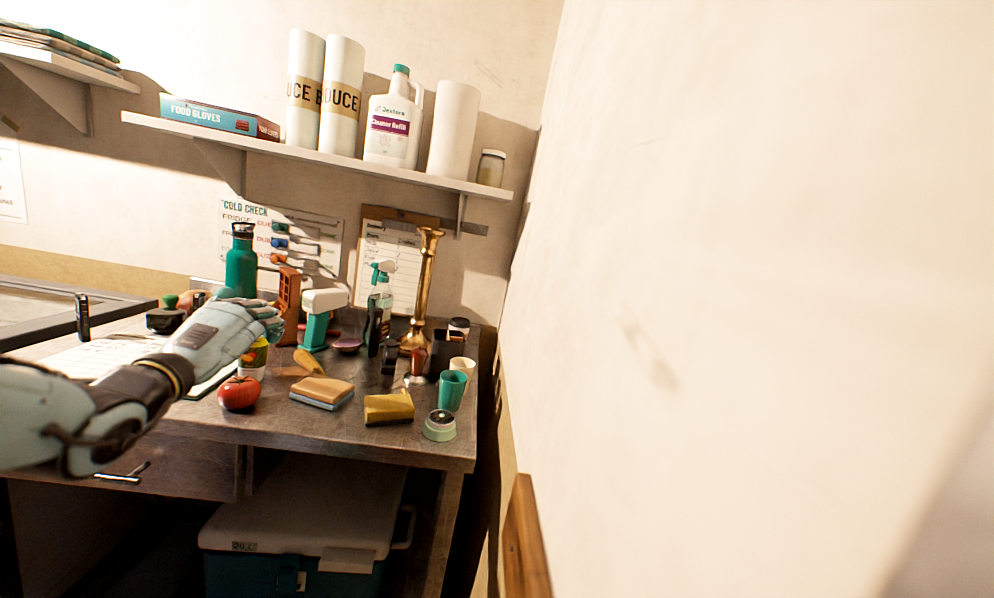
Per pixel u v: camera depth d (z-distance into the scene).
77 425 0.292
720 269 0.164
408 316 1.058
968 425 0.069
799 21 0.144
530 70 0.954
